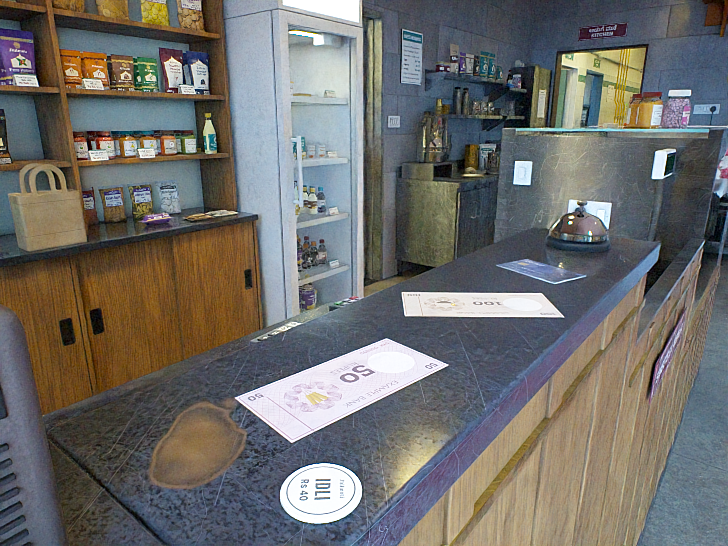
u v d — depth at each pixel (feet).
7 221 6.912
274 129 7.977
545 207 5.675
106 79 6.998
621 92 30.678
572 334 1.400
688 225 4.853
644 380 3.056
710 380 8.719
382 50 12.573
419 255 14.060
